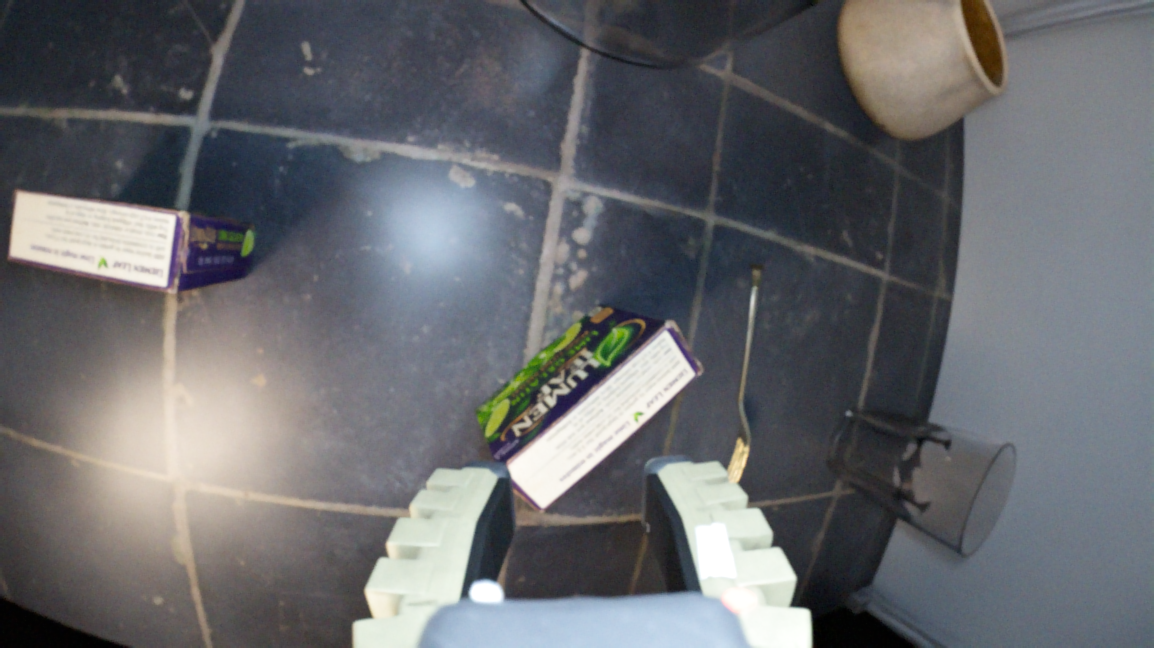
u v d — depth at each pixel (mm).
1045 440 255
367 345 208
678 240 255
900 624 325
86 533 158
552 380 196
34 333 142
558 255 234
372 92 194
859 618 1713
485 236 221
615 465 259
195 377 180
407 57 197
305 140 187
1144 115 171
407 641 57
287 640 205
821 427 314
